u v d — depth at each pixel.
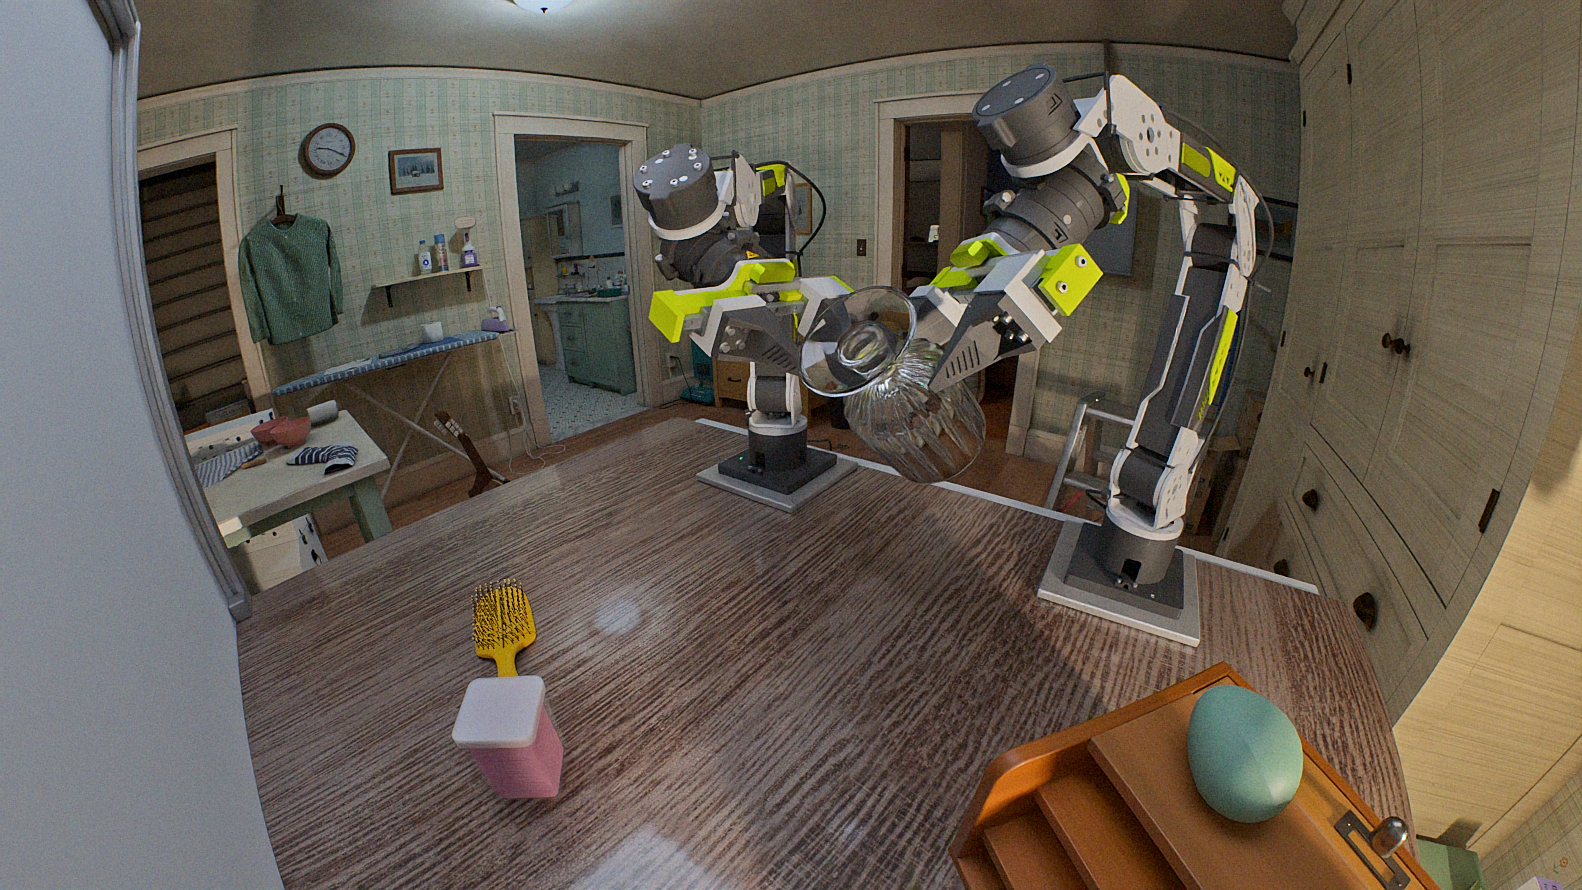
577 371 4.630
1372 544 0.642
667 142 3.378
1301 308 1.273
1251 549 1.450
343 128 1.695
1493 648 0.279
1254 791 0.153
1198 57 1.609
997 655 0.465
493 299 2.739
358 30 1.297
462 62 2.010
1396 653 0.473
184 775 0.160
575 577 0.590
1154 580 0.505
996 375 4.245
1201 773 0.182
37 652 0.070
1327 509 0.904
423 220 2.253
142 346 0.307
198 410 2.261
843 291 0.405
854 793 0.340
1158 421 0.465
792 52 2.539
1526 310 0.227
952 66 2.392
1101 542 0.545
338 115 1.668
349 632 0.466
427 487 2.663
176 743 0.171
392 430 2.433
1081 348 2.605
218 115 1.160
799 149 3.180
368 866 0.240
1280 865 0.140
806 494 0.760
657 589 0.572
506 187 2.561
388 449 2.436
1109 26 1.678
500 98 2.332
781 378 0.749
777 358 0.343
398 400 2.425
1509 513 0.262
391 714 0.375
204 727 0.225
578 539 0.668
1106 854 0.205
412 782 0.316
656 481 0.831
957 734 0.384
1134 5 1.411
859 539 0.666
